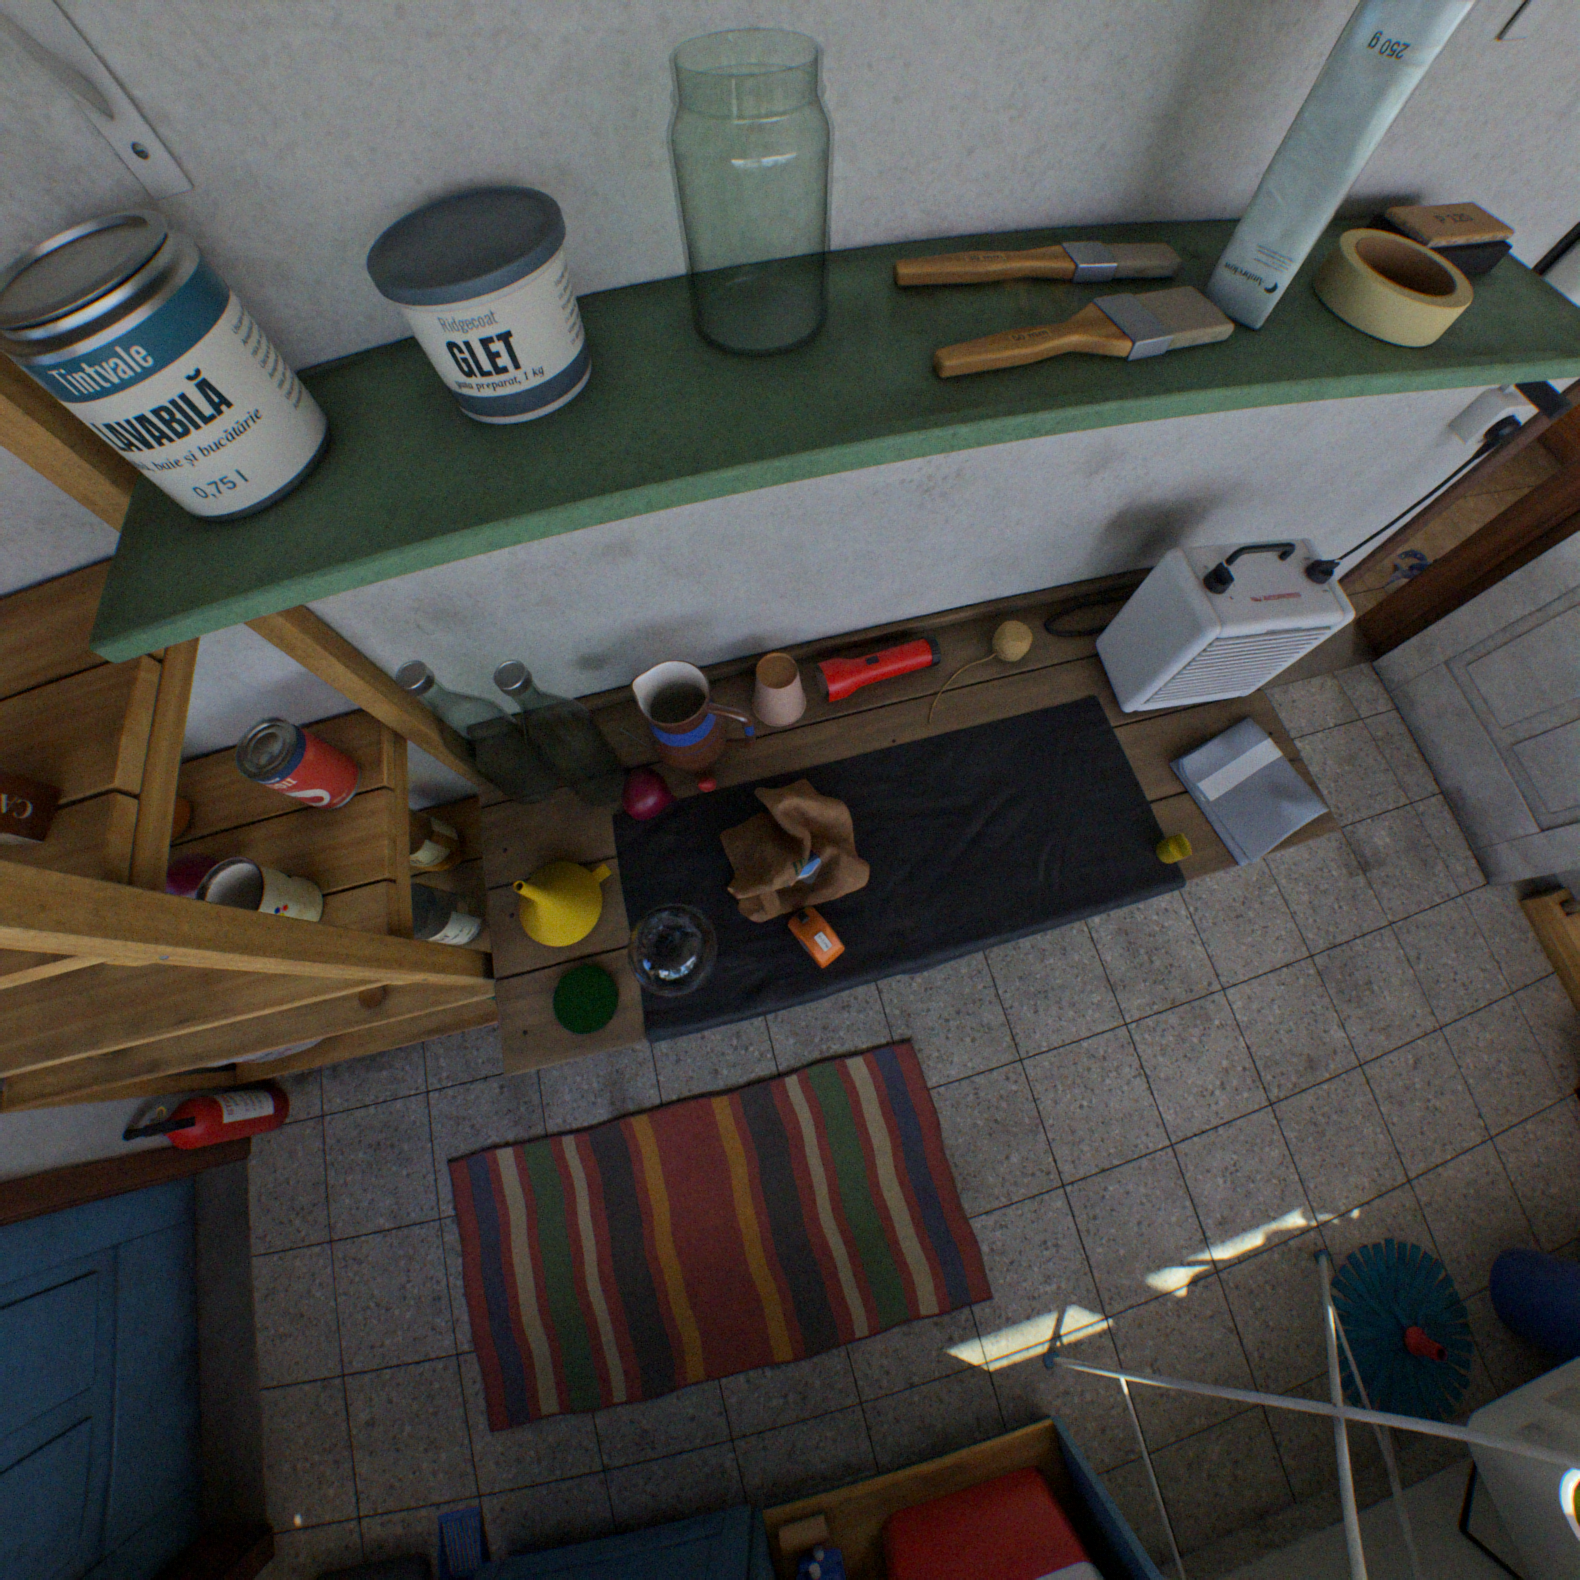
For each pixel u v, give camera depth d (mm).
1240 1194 1304
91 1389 979
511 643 704
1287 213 302
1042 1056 1429
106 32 210
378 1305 1248
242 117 246
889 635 887
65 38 206
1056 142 355
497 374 302
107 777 358
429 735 761
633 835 794
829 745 837
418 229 276
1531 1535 775
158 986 604
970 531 735
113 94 221
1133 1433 1141
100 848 340
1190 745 830
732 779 821
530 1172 1348
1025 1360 1202
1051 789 808
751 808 806
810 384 340
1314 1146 1332
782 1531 1009
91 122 229
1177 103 340
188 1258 1246
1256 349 356
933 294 374
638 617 726
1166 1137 1355
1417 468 820
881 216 382
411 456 328
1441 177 408
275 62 233
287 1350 1208
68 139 231
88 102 214
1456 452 800
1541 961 1463
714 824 798
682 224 359
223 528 314
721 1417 1176
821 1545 1018
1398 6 220
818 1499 1049
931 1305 1239
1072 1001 1472
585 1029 701
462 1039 1461
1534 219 456
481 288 257
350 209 298
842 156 342
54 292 211
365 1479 1120
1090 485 705
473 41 249
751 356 351
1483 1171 1288
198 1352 1190
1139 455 674
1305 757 1695
